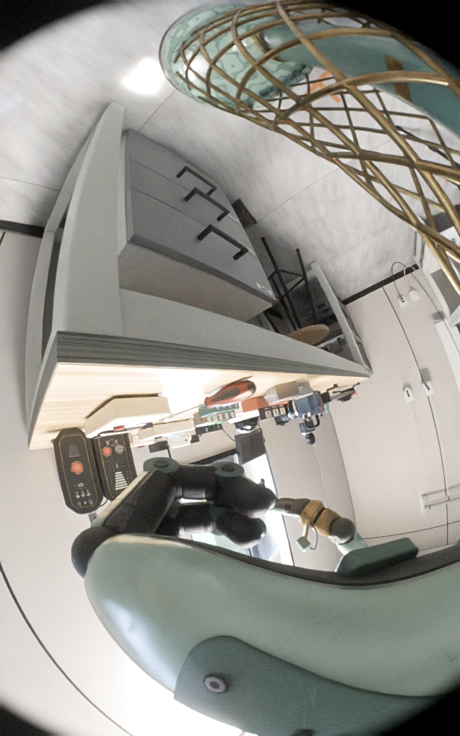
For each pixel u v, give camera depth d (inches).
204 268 16.82
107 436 14.25
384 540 69.88
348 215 41.77
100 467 13.18
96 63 7.28
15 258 23.89
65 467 11.91
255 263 24.52
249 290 21.36
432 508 58.60
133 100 14.30
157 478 2.76
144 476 2.76
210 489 3.00
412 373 69.52
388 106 13.76
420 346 67.11
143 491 2.41
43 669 7.18
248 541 2.58
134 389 8.59
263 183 32.43
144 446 31.03
